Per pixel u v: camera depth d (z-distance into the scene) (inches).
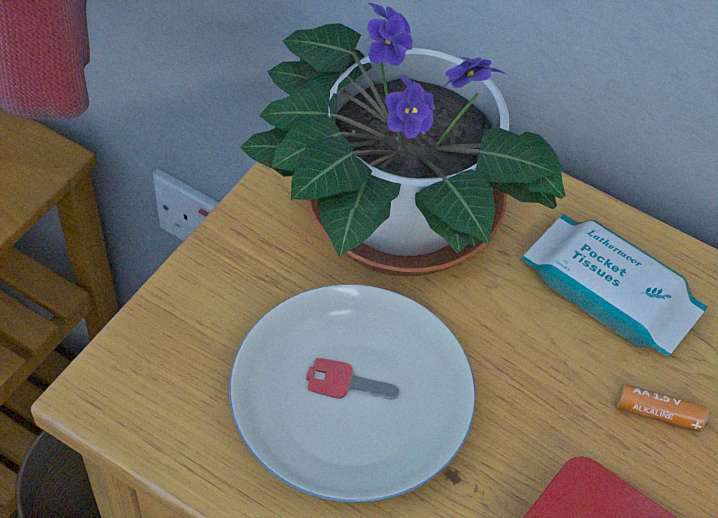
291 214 29.42
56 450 50.56
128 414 26.00
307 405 26.08
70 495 53.51
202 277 28.19
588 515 24.03
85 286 51.02
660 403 26.23
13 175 43.59
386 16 26.02
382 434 25.77
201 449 25.61
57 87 31.90
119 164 45.99
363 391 26.27
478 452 25.93
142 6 37.68
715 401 26.99
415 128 24.65
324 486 24.63
